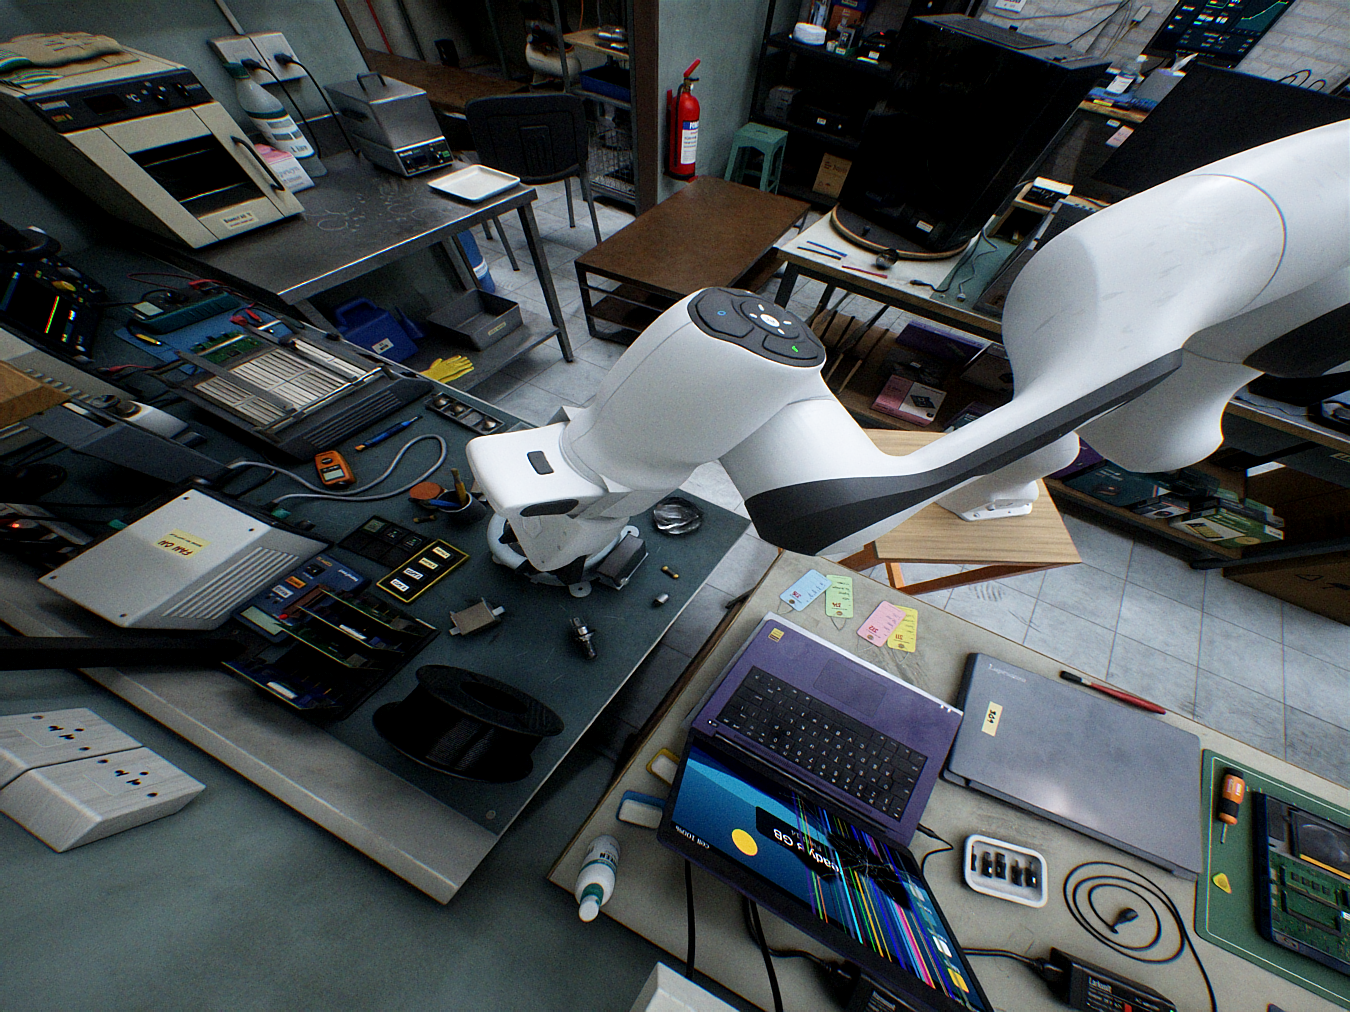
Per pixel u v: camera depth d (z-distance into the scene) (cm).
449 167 125.1
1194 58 191.7
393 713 45.8
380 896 39.8
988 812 60.0
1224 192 20.3
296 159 110.8
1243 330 29.7
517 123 166.1
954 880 55.7
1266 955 54.6
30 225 92.4
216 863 35.3
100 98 73.7
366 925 36.4
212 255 95.8
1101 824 58.4
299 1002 28.9
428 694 45.3
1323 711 146.3
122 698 48.4
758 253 182.5
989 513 85.4
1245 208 19.9
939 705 61.2
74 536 62.7
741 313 17.9
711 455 23.0
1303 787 65.5
